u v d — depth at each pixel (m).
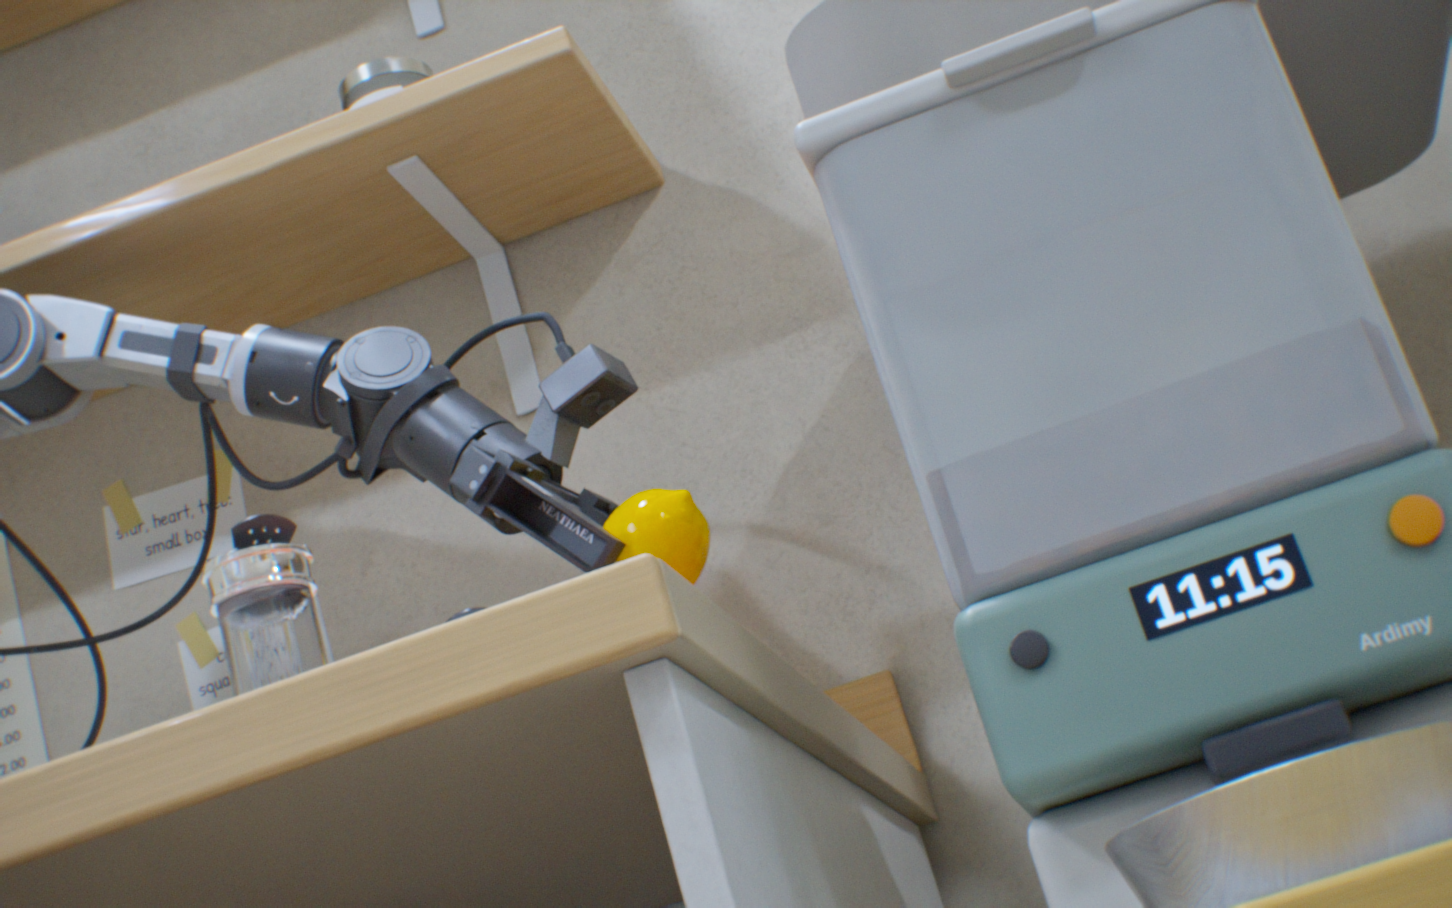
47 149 1.682
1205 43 0.809
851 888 1.023
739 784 0.850
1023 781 0.750
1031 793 0.751
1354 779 0.622
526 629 0.784
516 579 1.483
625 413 1.497
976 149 0.821
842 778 1.115
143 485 1.577
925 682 1.392
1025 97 0.845
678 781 0.785
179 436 1.581
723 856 0.777
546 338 1.528
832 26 1.100
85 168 1.668
